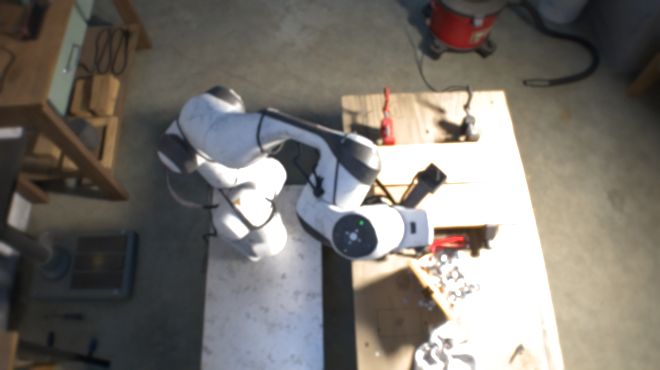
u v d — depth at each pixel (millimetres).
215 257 1616
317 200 788
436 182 869
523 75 2682
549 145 2488
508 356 1359
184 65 2753
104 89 2331
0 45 1690
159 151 1011
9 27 1754
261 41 2816
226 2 2957
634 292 2150
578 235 2276
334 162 777
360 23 2861
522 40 2791
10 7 1800
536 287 1442
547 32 2735
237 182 1225
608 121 2546
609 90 2633
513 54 2747
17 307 2173
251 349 1487
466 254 1492
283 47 2793
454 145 1577
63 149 1906
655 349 2036
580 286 2171
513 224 1471
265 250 1578
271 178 1314
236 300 1553
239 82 2692
